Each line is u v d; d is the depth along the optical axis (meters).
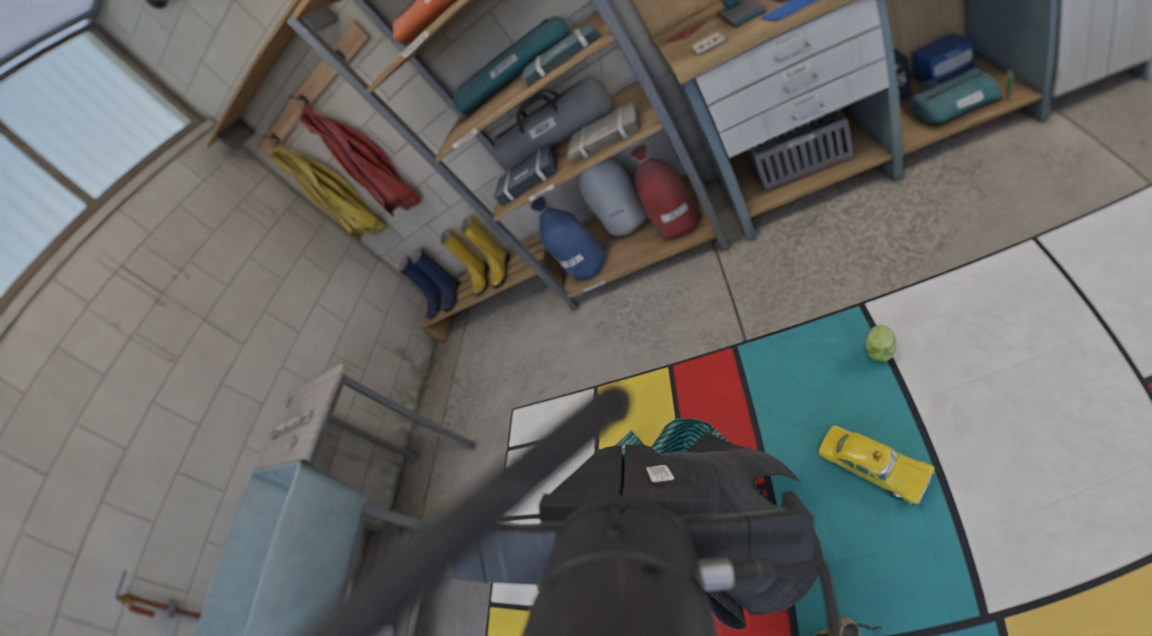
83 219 1.202
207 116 1.813
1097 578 0.178
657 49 1.568
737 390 0.559
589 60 1.631
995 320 0.373
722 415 0.551
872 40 0.976
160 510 1.168
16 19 0.777
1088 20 0.657
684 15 1.428
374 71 1.685
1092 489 0.220
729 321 1.529
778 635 0.351
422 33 1.113
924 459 0.360
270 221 2.028
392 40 1.535
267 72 1.638
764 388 0.535
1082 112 0.893
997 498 0.287
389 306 2.599
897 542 0.333
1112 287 0.276
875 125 1.328
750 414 0.526
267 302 1.884
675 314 1.716
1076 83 0.837
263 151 1.990
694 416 0.577
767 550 0.130
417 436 2.333
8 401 0.808
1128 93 0.747
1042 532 0.239
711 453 0.345
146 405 1.259
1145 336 0.228
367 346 2.344
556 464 0.056
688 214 1.712
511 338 2.336
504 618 0.551
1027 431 0.296
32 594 0.664
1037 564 0.228
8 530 0.679
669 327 1.695
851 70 1.064
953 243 1.101
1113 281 0.277
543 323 2.237
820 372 0.496
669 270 1.890
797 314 1.363
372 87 1.251
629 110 1.419
